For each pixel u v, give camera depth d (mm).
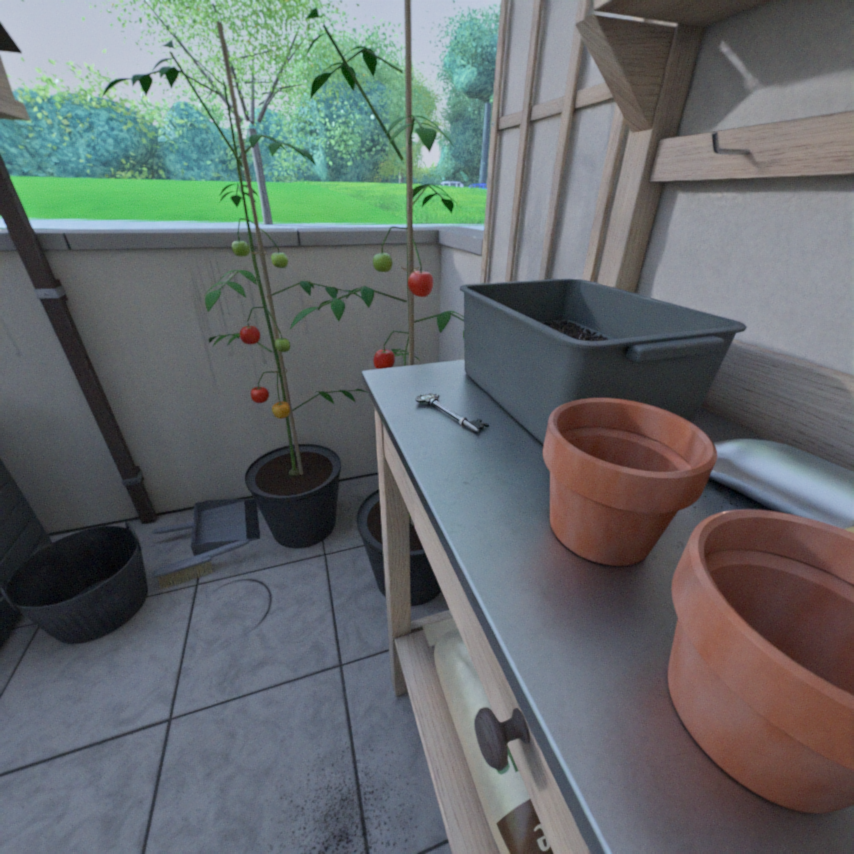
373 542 1137
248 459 1617
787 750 165
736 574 228
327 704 1012
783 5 444
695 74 539
